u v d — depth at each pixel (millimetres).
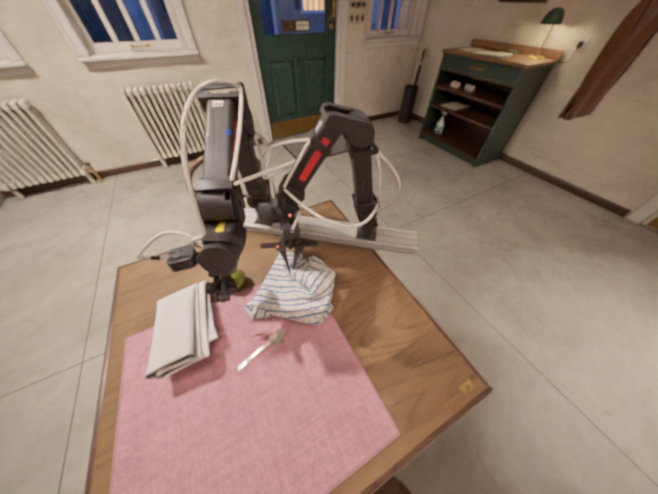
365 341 583
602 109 1959
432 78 3197
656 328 1365
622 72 1750
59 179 2181
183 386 512
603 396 1128
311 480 414
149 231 1891
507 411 1084
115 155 2380
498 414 1076
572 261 1709
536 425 1049
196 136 2620
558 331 1348
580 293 1523
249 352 562
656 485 924
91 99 2043
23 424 1038
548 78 2183
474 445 1001
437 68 3087
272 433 458
